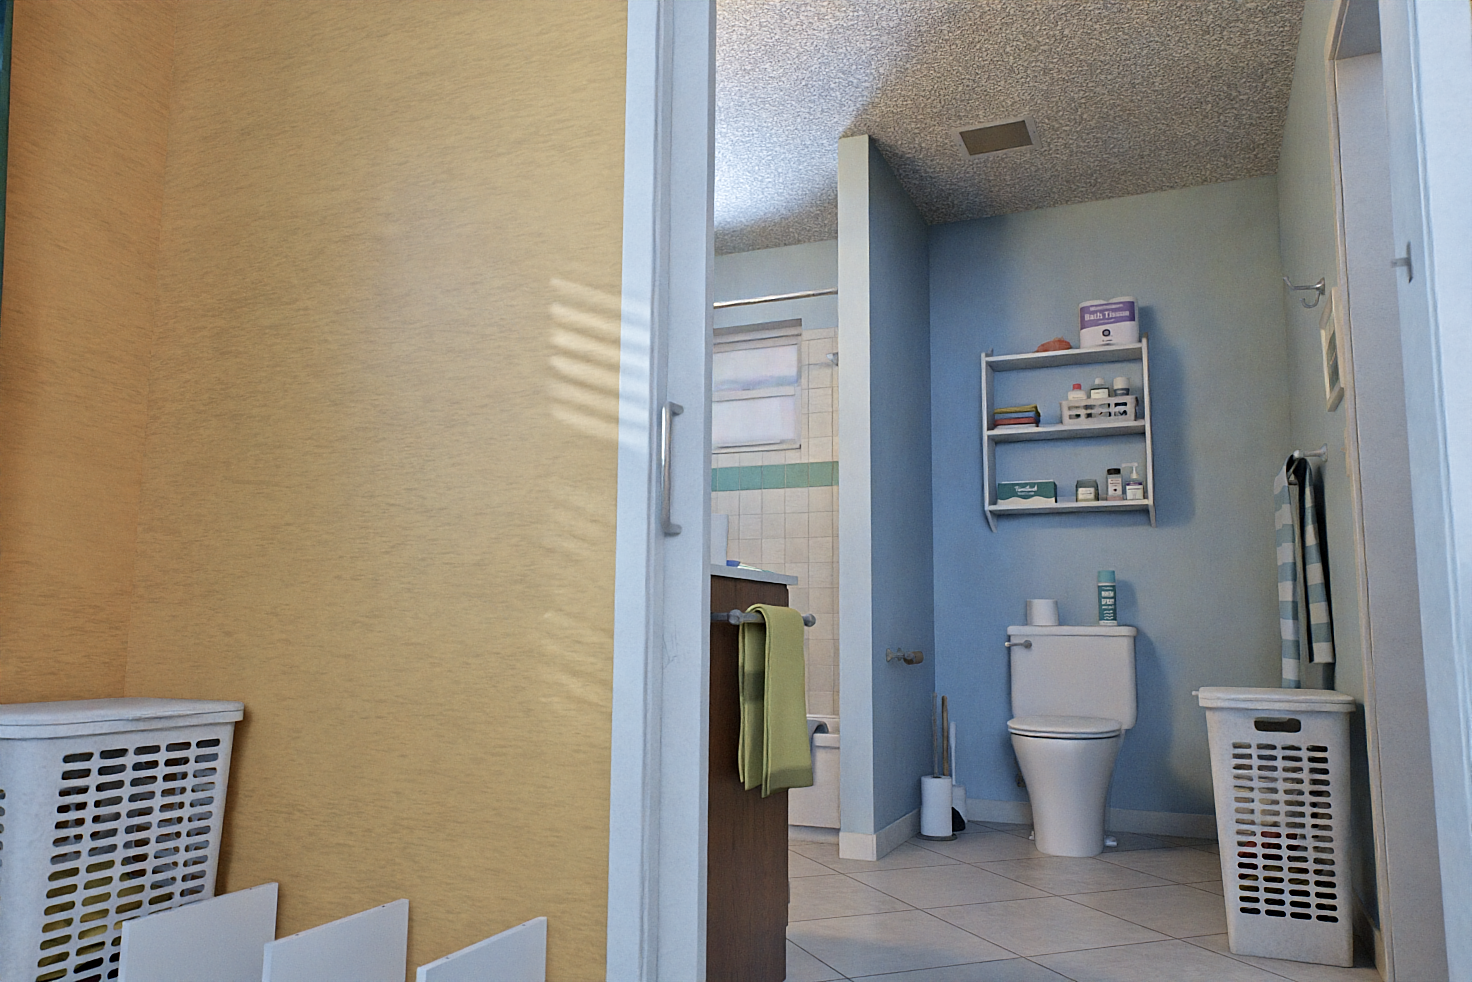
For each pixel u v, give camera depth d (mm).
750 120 3715
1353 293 2419
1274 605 3947
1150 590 4120
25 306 2013
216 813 1915
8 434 1974
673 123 1854
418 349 1965
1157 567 4120
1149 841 3867
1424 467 1399
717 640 2035
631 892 1651
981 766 4292
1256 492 4015
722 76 3425
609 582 1748
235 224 2195
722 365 5142
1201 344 4153
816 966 2375
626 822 1669
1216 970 2380
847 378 3725
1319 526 3209
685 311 1800
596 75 1879
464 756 1819
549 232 1879
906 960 2425
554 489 1812
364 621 1940
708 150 1827
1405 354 1488
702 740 1707
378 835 1871
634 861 1655
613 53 1870
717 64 3353
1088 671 3982
